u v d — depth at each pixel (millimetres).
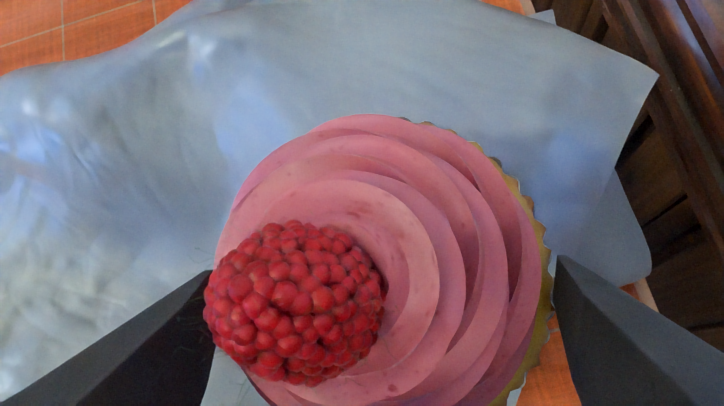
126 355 73
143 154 231
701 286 319
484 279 77
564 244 179
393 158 80
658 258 392
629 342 67
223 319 54
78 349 241
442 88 175
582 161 159
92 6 322
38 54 317
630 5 297
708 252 301
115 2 320
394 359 66
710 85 233
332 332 56
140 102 224
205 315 58
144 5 315
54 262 271
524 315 87
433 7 193
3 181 273
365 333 61
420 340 65
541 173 166
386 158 80
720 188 260
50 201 263
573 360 86
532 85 165
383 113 183
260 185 80
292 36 198
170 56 218
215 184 233
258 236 63
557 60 166
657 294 383
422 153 85
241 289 53
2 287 266
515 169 169
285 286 54
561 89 161
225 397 218
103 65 229
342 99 189
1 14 333
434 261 65
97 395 67
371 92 185
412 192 72
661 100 293
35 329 251
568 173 162
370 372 70
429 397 79
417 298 66
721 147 233
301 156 84
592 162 158
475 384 80
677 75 273
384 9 197
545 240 179
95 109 227
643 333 68
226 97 215
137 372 75
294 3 207
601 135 154
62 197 256
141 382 76
